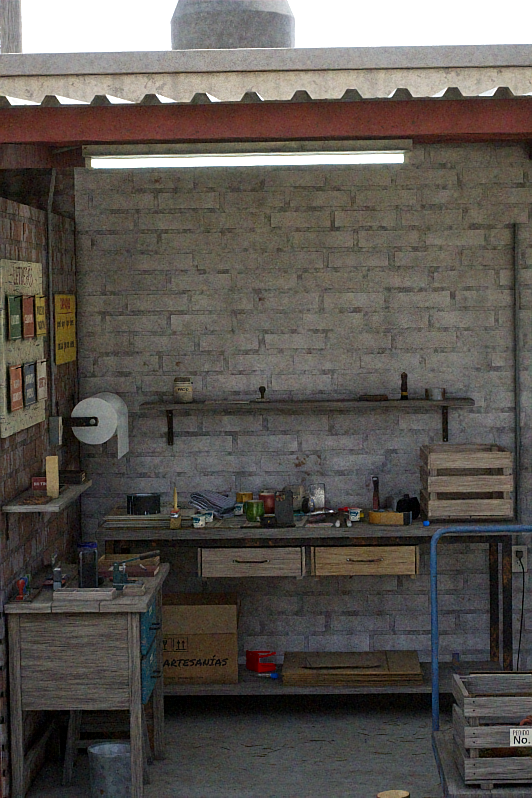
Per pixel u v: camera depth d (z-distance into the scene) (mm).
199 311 8731
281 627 8796
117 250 8727
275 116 5723
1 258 6693
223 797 6993
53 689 6665
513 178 8657
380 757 7563
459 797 5962
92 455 8781
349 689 8125
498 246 8679
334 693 8128
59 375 8152
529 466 8727
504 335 8696
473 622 8771
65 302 8324
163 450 8767
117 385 8756
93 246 8728
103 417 8081
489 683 6340
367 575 8774
